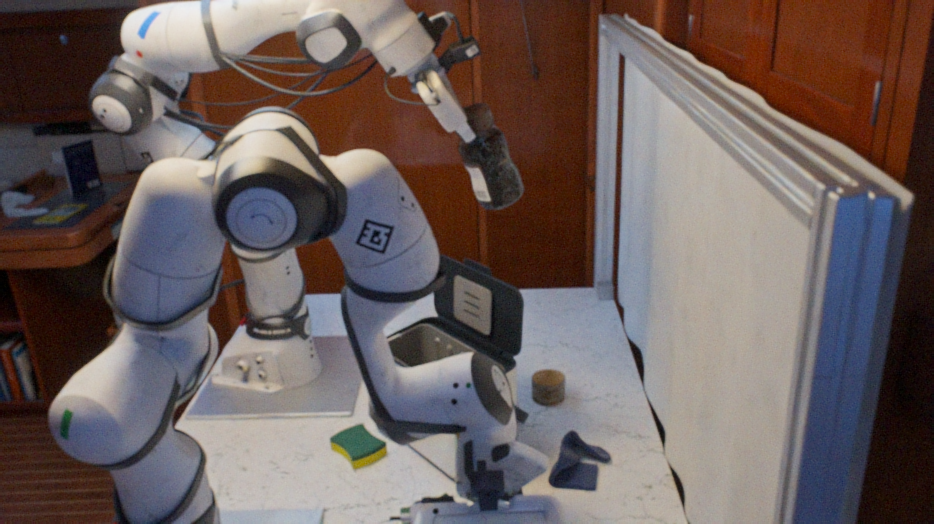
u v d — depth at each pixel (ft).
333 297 6.652
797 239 2.507
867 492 2.951
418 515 3.341
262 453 4.660
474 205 8.504
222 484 4.407
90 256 9.538
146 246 2.792
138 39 4.177
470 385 3.364
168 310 2.918
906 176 2.492
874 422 2.835
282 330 5.140
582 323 6.032
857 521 3.002
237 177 2.561
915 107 2.414
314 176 2.730
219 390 5.278
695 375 3.905
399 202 2.904
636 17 6.162
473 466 3.408
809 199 2.026
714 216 3.410
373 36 3.848
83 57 11.089
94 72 11.168
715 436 3.625
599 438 4.664
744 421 3.028
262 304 5.085
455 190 8.440
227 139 2.803
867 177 2.032
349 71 7.962
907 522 3.005
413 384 3.454
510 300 4.298
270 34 4.359
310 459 4.587
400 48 3.853
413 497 4.240
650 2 5.669
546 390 4.946
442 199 8.476
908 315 2.675
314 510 4.129
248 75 4.104
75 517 8.541
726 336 3.401
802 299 2.013
